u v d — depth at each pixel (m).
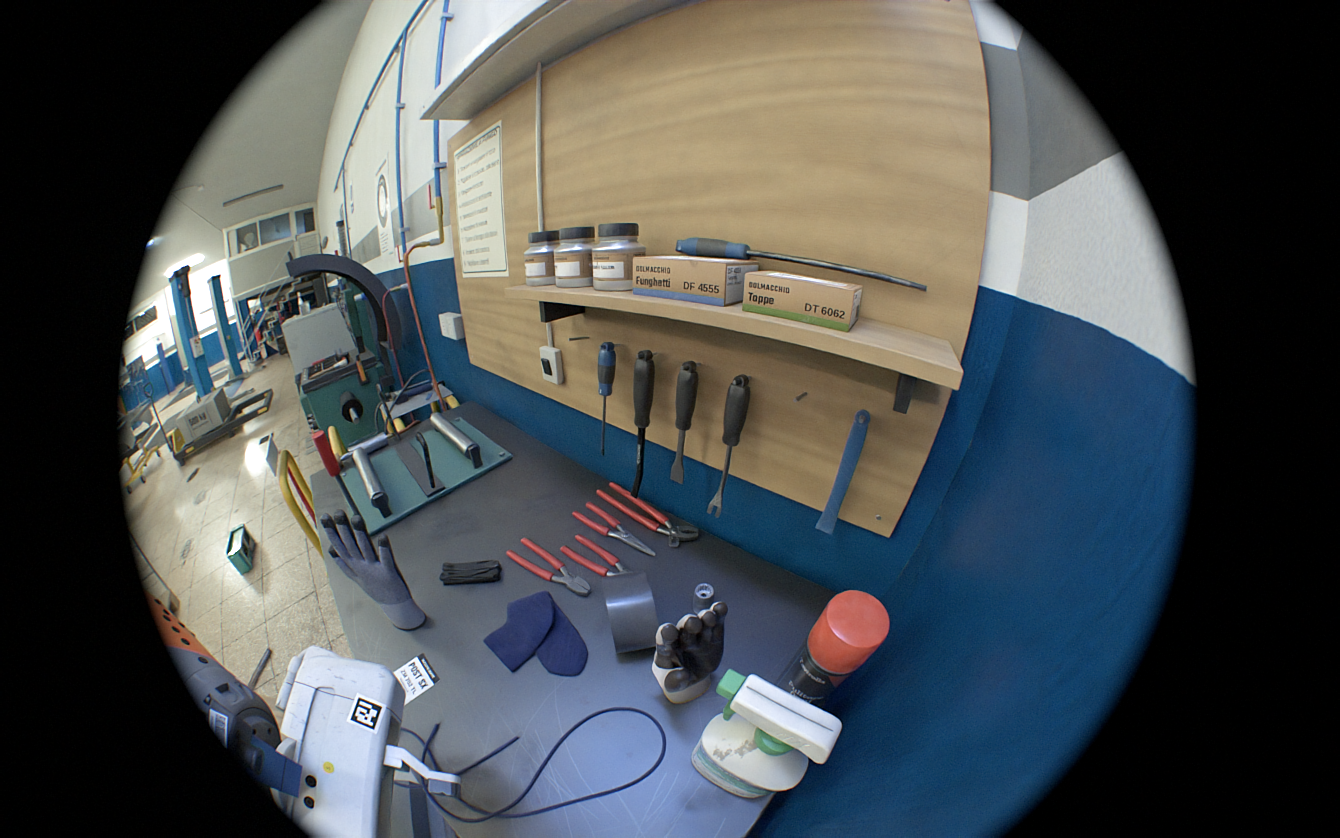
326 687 0.120
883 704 0.239
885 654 0.326
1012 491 0.187
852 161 0.294
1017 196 0.200
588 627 0.482
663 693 0.391
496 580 0.542
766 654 0.436
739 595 0.534
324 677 0.124
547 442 0.993
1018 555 0.146
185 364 4.810
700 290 0.369
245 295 4.977
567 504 0.730
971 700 0.115
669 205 0.462
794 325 0.302
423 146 0.881
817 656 0.263
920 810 0.081
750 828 0.221
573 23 0.324
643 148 0.441
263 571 1.189
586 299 0.453
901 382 0.289
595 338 0.673
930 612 0.260
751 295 0.333
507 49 0.369
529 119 0.540
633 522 0.688
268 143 2.031
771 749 0.173
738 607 0.513
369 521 0.617
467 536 0.631
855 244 0.338
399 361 2.037
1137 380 0.061
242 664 0.673
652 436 0.680
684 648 0.304
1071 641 0.064
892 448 0.402
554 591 0.538
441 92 0.478
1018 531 0.157
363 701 0.127
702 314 0.357
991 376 0.299
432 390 1.315
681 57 0.334
